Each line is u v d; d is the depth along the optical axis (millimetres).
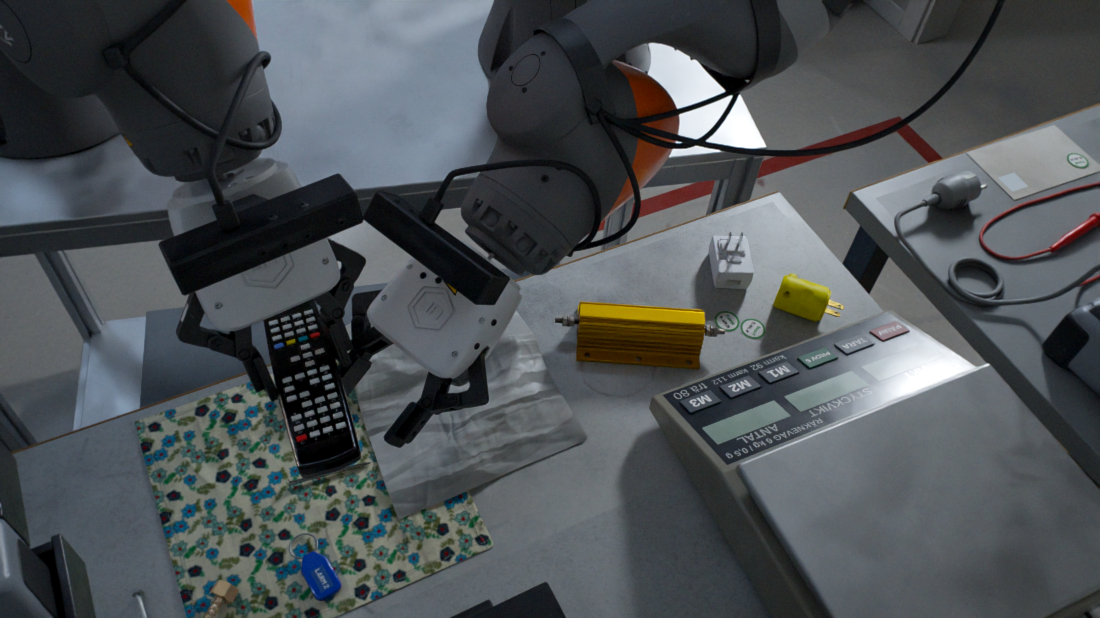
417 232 708
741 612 804
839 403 859
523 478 872
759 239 1077
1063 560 743
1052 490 781
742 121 1237
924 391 836
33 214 1068
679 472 885
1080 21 2971
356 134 1180
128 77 580
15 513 461
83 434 875
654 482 877
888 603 713
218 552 810
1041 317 1028
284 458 869
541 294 1009
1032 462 797
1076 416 949
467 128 1198
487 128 1201
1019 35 2905
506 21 1208
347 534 827
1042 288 1054
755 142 1212
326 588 788
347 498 848
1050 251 1087
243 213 599
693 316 950
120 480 848
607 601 804
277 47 1279
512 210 759
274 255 600
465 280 690
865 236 1156
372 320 784
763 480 772
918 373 884
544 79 731
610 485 872
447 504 850
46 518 822
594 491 868
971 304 1032
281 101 1211
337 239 2233
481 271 685
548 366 951
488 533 835
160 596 785
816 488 770
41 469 851
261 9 1330
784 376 896
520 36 1195
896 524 754
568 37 729
